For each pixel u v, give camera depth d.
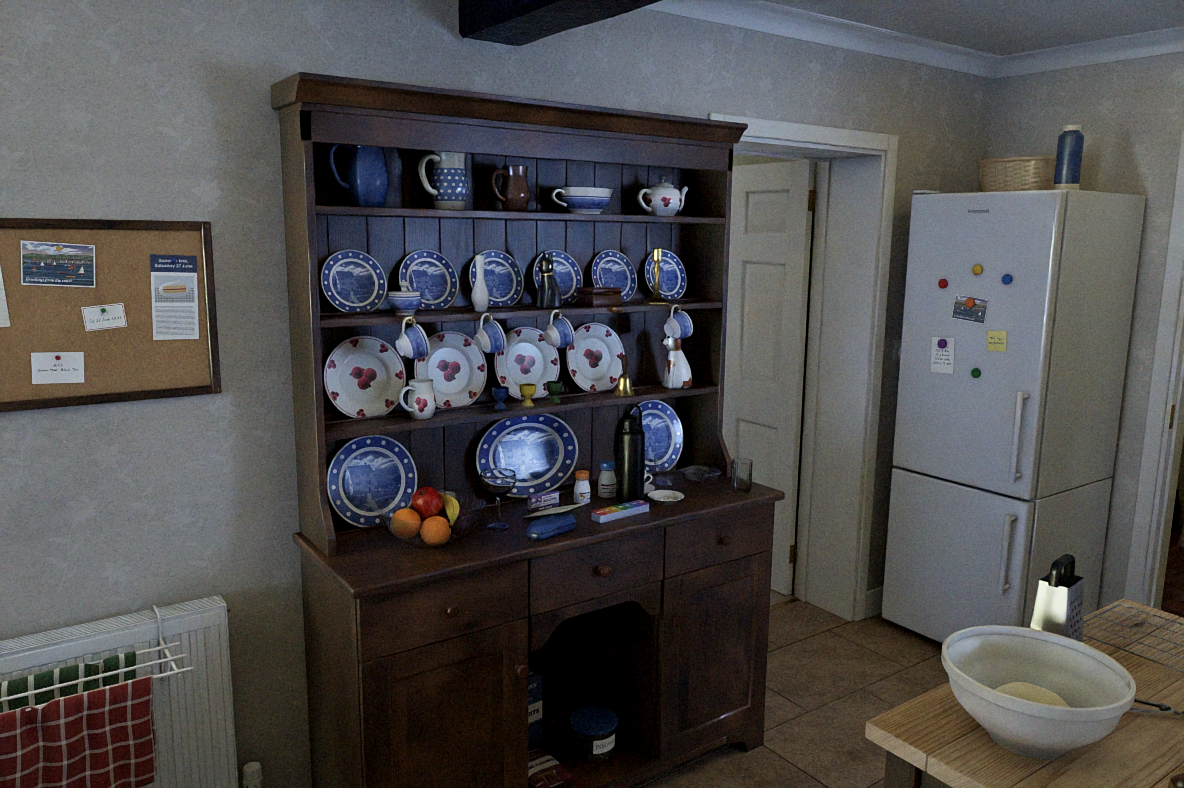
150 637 2.083
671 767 2.789
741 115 3.052
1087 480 3.465
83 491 2.045
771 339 4.048
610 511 2.456
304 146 2.020
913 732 1.495
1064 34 3.350
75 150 1.936
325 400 2.312
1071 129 3.172
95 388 2.018
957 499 3.457
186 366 2.124
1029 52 3.659
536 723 2.702
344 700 2.144
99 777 1.833
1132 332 3.500
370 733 2.063
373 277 2.315
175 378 2.114
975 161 3.892
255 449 2.259
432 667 2.135
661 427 2.989
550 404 2.557
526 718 2.325
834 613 3.939
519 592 2.251
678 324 2.691
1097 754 1.439
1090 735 1.346
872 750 2.897
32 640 1.973
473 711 2.225
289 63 2.167
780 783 2.715
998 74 3.844
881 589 3.942
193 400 2.155
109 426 2.056
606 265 2.763
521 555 2.211
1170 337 3.375
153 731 1.910
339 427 2.221
